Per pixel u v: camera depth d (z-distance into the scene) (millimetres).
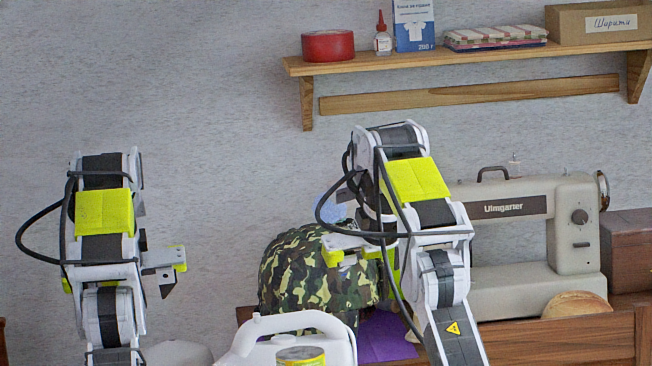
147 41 3524
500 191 3436
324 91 3623
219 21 3540
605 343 3116
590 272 3512
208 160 3619
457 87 3659
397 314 3574
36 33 3479
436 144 3702
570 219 3468
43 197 3577
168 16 3518
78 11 3481
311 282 3207
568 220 3468
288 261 3210
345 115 3646
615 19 3518
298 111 3625
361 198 2264
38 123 3531
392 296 3668
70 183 2085
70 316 3660
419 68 3647
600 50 3506
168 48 3536
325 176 3676
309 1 3563
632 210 3771
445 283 2120
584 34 3516
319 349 2625
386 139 2192
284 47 3581
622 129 3771
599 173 3498
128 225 2053
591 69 3718
